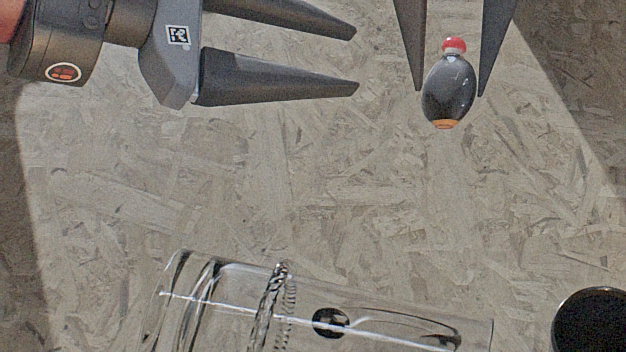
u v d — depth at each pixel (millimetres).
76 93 1104
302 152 1095
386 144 1115
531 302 1020
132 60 1141
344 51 1187
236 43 1174
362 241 1038
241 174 1068
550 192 1103
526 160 1125
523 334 998
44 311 951
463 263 1037
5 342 928
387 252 1034
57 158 1052
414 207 1070
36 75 835
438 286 1018
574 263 1053
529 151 1133
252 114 1117
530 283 1033
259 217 1040
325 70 1167
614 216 1095
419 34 1007
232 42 1174
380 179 1086
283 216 1044
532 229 1072
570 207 1095
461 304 1009
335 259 1022
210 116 1108
